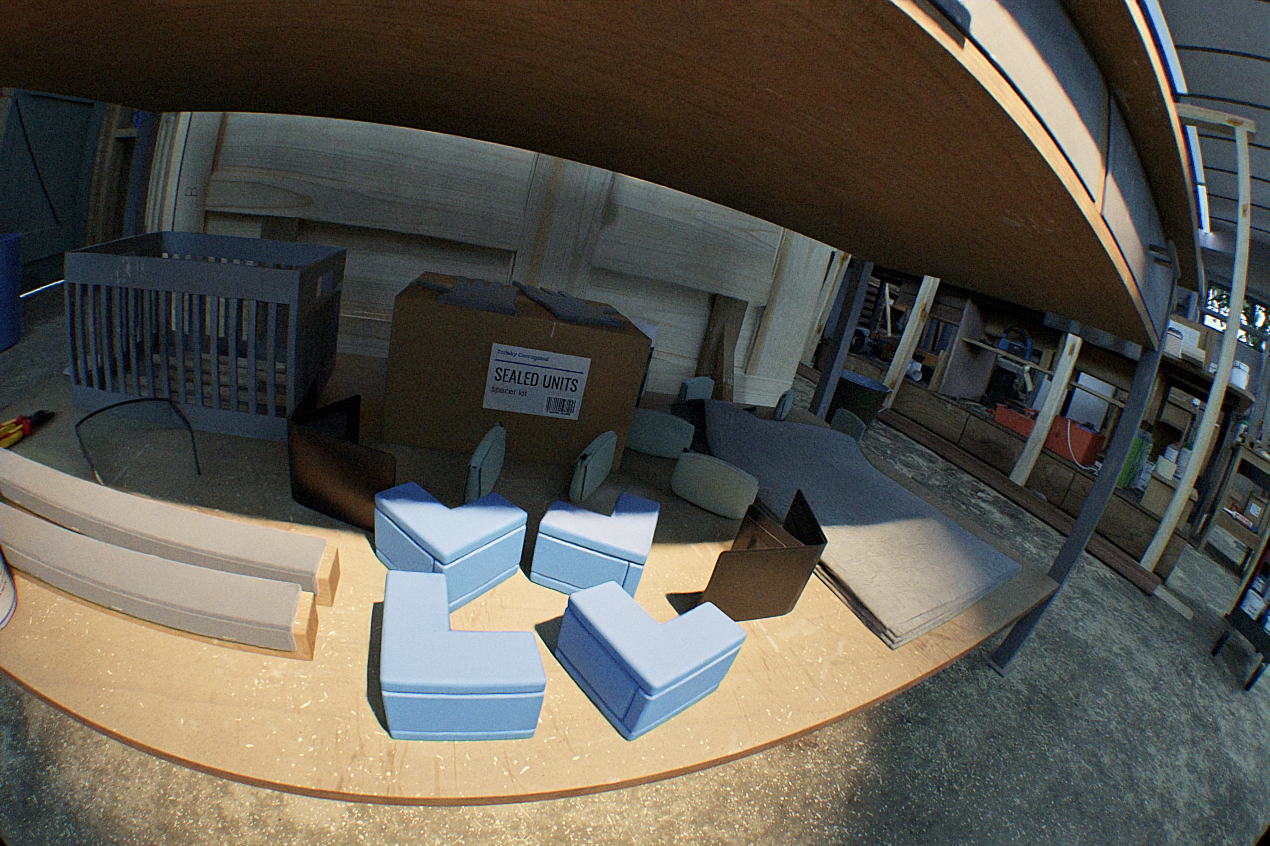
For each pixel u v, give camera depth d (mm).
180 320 408
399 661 227
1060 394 1527
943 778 426
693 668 286
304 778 175
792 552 423
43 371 615
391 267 1108
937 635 449
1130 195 266
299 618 262
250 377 470
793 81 258
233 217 903
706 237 1368
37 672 88
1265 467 982
